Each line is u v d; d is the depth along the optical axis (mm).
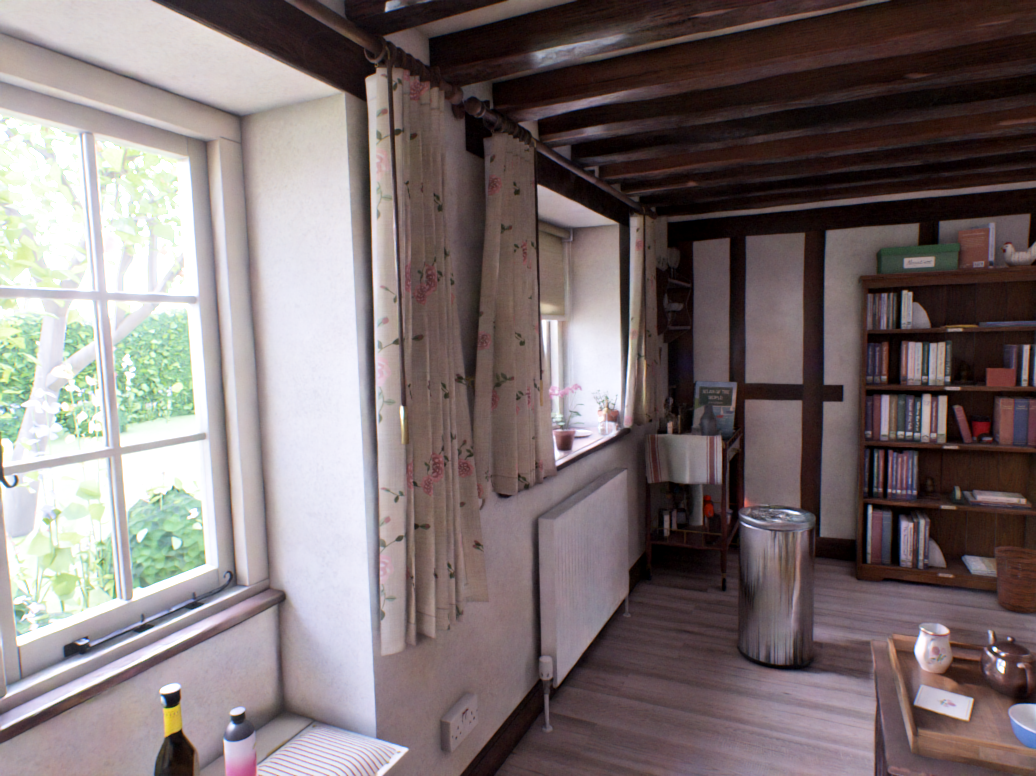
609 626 3109
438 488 1506
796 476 3973
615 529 2956
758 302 3969
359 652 1534
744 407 4060
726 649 2857
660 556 4049
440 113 1477
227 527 1570
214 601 1494
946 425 3596
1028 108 2259
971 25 1497
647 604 3347
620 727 2316
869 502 3538
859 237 3708
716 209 3730
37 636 1202
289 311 1524
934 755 1277
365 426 1482
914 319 3447
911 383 3461
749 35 1689
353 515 1502
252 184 1535
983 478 3548
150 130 1376
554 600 2304
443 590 1528
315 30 1312
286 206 1498
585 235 3285
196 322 1499
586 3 1505
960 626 3016
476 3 1337
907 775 1248
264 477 1610
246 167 1537
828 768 2074
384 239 1363
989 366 3488
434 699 1765
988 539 3565
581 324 3339
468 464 1645
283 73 1289
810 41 1630
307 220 1476
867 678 2594
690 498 3876
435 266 1457
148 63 1226
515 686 2227
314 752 1420
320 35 1325
